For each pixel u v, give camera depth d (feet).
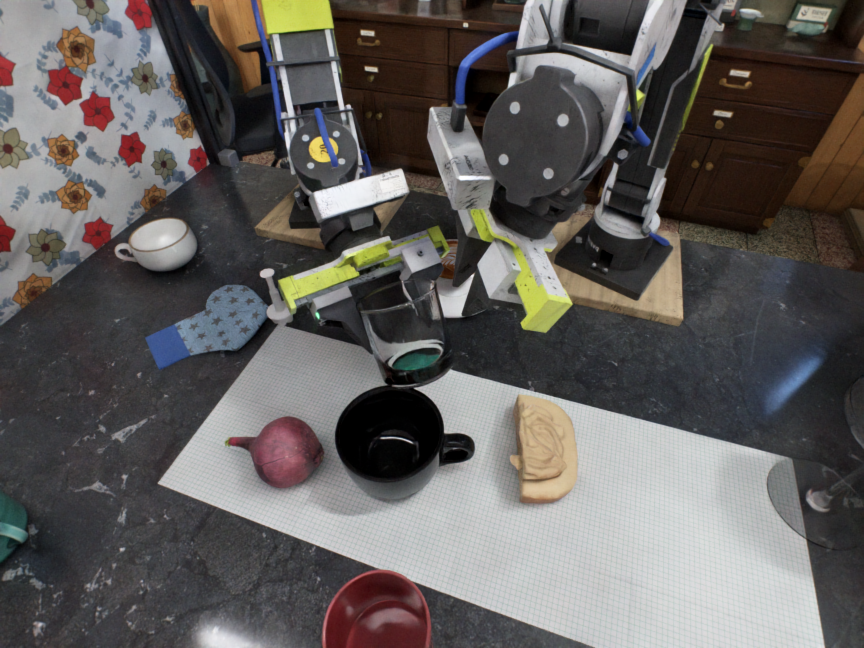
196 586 1.462
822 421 1.846
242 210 2.907
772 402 1.911
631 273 2.304
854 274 2.452
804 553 1.507
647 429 1.832
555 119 0.797
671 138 1.743
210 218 2.852
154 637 1.366
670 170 6.608
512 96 0.821
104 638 1.362
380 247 1.555
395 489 1.478
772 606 1.404
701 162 6.384
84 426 1.861
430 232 1.709
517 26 5.921
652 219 2.237
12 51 2.029
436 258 1.653
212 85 5.499
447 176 0.986
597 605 1.417
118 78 2.532
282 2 1.574
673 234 2.601
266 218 2.740
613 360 2.071
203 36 5.918
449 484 1.688
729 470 1.710
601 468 1.723
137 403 1.936
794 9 5.737
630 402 1.920
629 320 2.236
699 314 2.259
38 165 2.249
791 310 2.272
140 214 2.874
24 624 1.384
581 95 0.798
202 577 1.480
